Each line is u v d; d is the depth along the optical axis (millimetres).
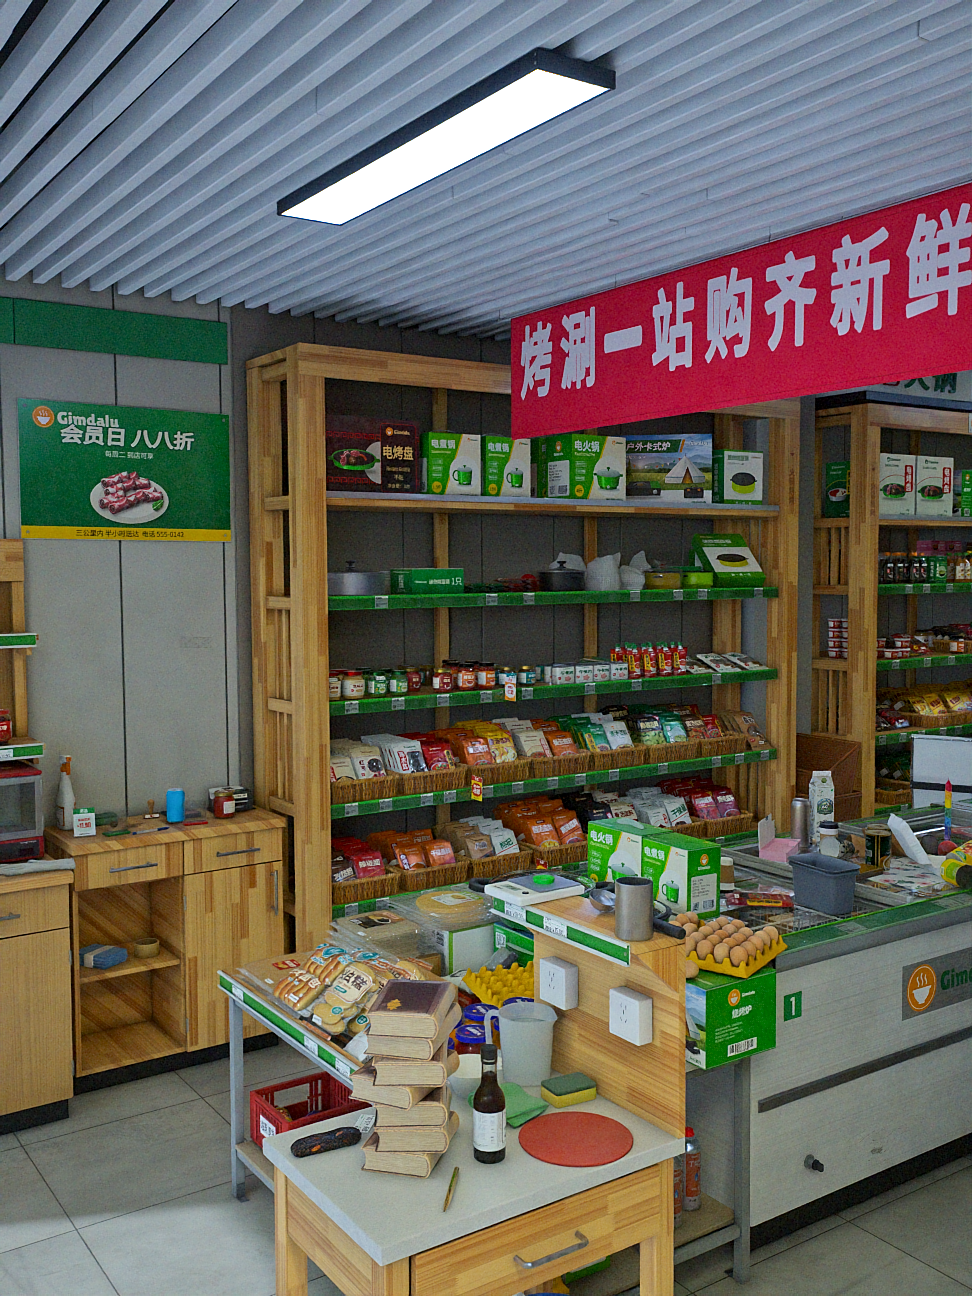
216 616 4833
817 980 3344
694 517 6018
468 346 5433
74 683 4536
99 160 3091
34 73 2530
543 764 5269
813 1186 3376
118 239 3890
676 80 2653
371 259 4178
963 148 3014
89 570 4545
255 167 3258
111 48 2409
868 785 6379
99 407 4530
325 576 4548
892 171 3181
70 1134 4013
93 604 4560
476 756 5094
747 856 4189
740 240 3849
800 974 3304
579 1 2292
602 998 2400
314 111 2755
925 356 3316
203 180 3299
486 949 3653
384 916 3679
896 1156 3577
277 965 3530
